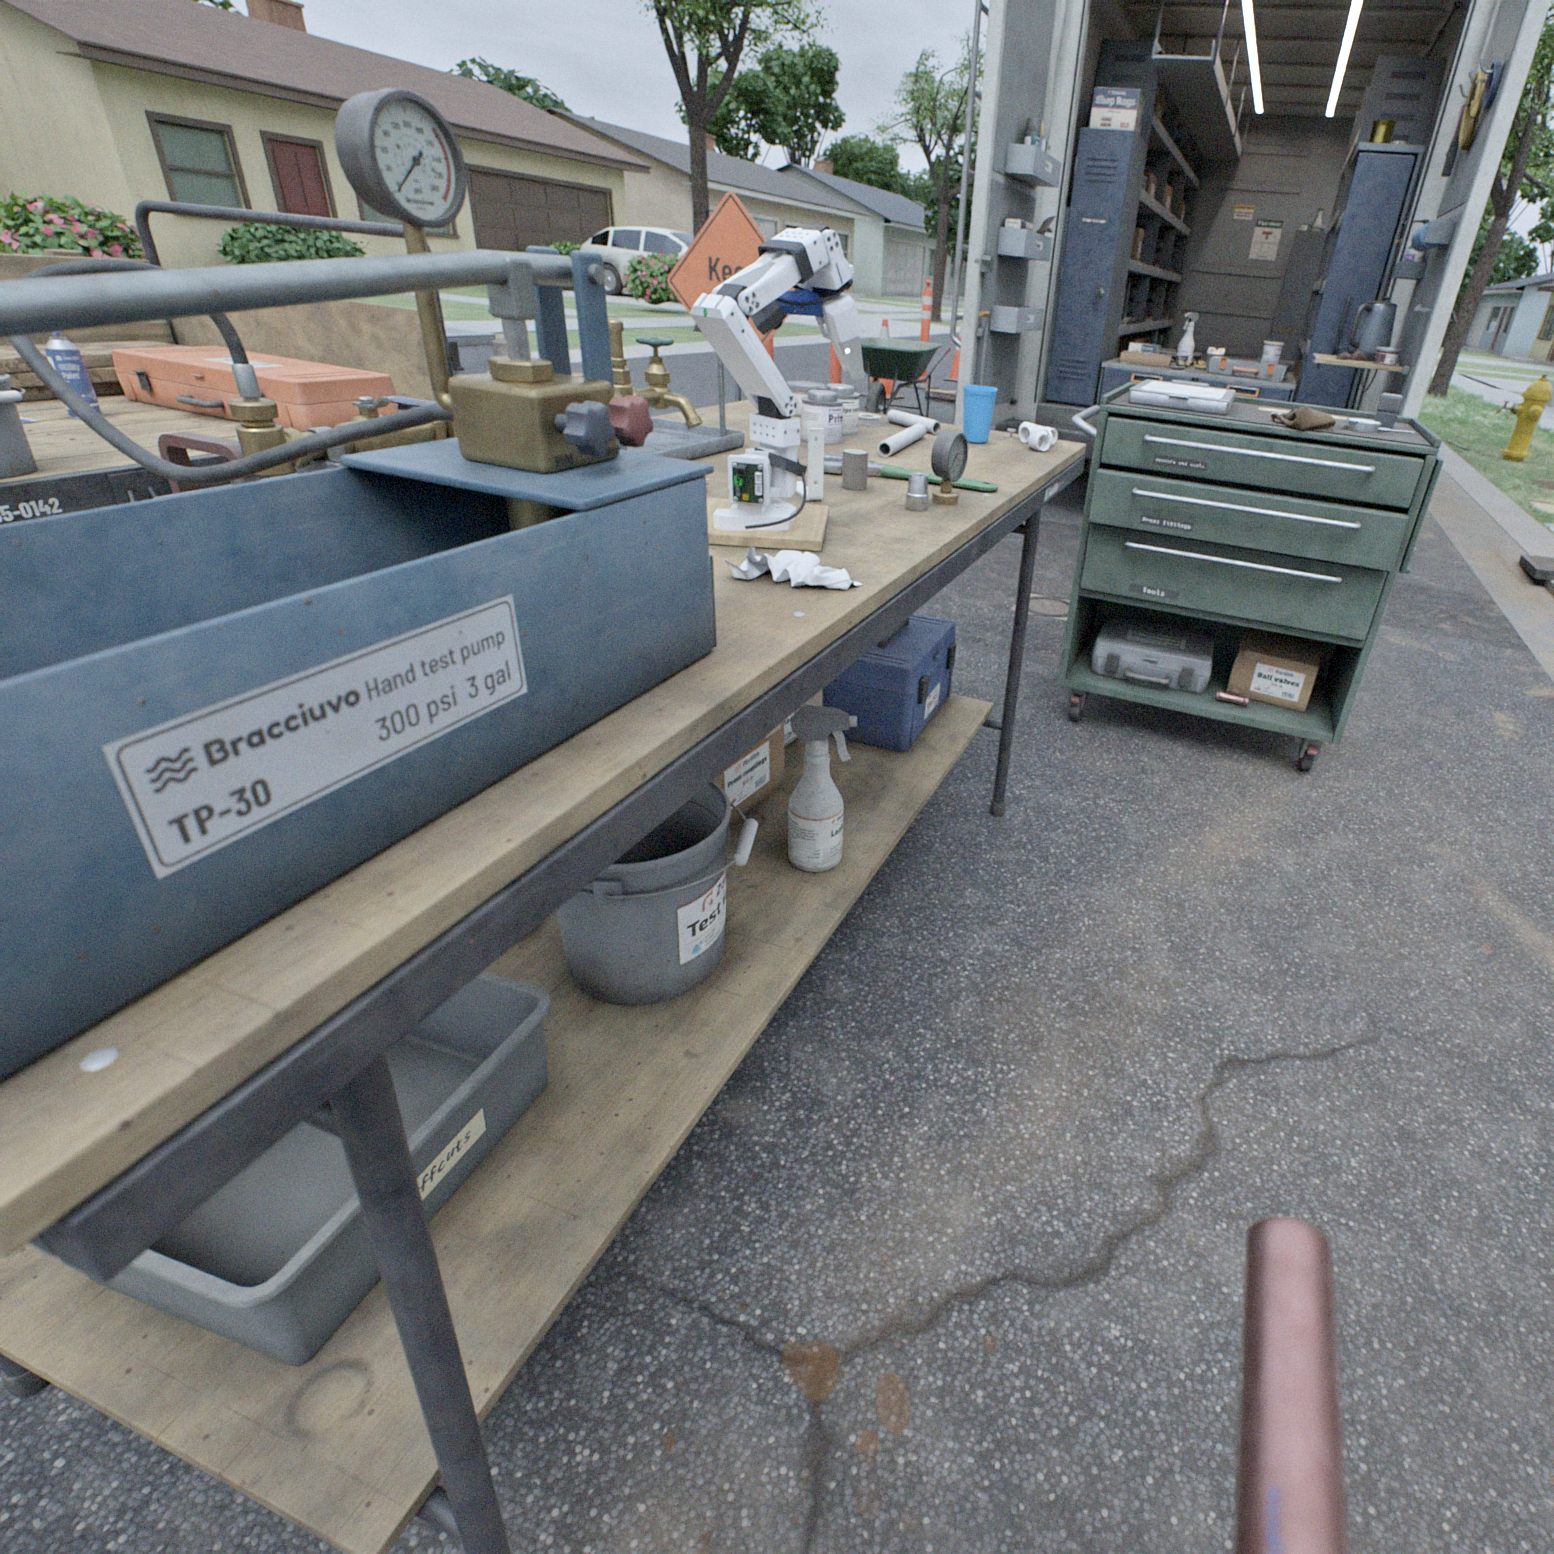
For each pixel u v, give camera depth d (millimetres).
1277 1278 223
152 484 1972
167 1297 751
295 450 648
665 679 653
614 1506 902
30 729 298
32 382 2404
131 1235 315
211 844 363
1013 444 1737
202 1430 710
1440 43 4489
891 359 6705
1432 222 3185
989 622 3315
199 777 353
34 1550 835
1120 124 4309
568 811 500
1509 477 7617
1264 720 2379
